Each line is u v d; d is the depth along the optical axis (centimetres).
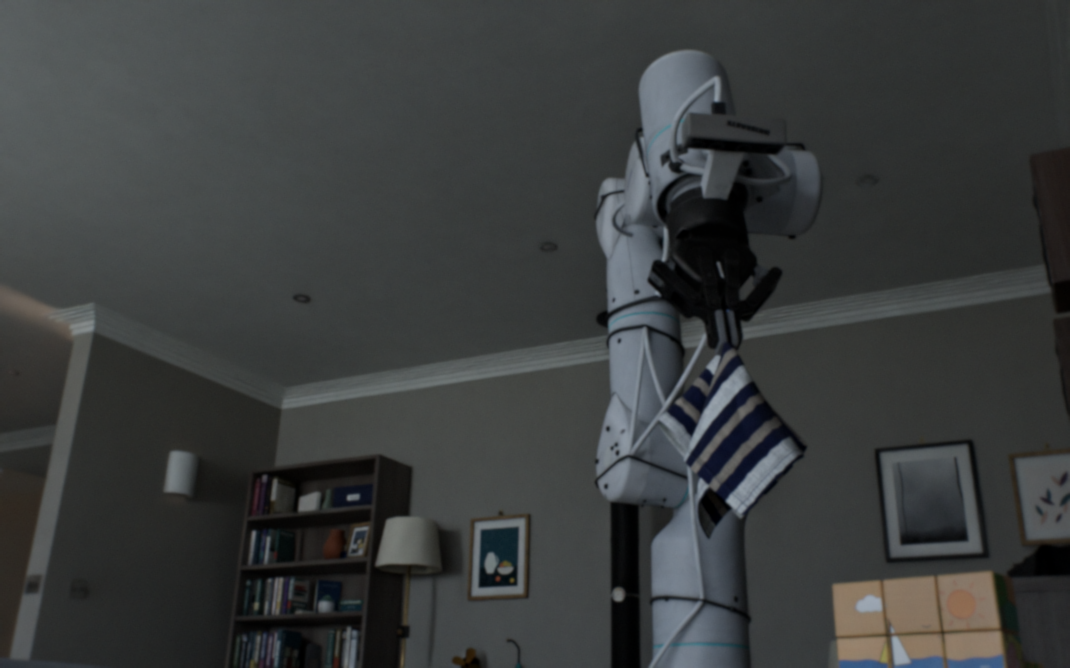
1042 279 445.0
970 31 297.7
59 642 467.6
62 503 479.9
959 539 427.8
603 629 485.6
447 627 523.6
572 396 536.5
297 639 544.0
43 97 337.4
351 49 310.8
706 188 97.4
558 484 522.6
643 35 302.1
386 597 528.3
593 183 382.6
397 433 580.0
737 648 129.5
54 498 481.5
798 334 491.6
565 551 508.2
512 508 530.0
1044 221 197.0
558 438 531.7
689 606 130.5
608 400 526.0
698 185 100.3
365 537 538.3
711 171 95.9
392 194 393.2
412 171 377.0
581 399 533.4
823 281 459.1
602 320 504.4
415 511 556.5
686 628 129.6
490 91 329.6
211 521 561.4
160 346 543.1
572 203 397.1
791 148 120.4
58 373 597.7
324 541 574.2
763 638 451.0
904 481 445.5
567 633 493.1
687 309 94.2
